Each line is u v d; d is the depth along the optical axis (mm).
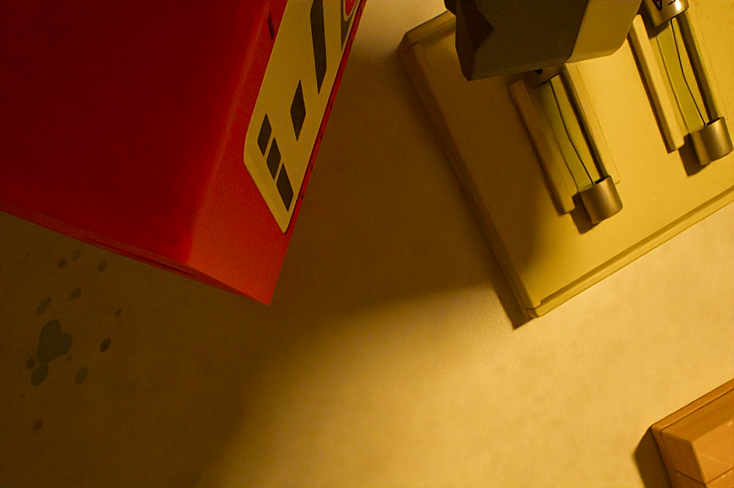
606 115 103
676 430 117
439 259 105
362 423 108
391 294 104
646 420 123
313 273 100
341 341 104
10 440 94
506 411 115
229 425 102
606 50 52
